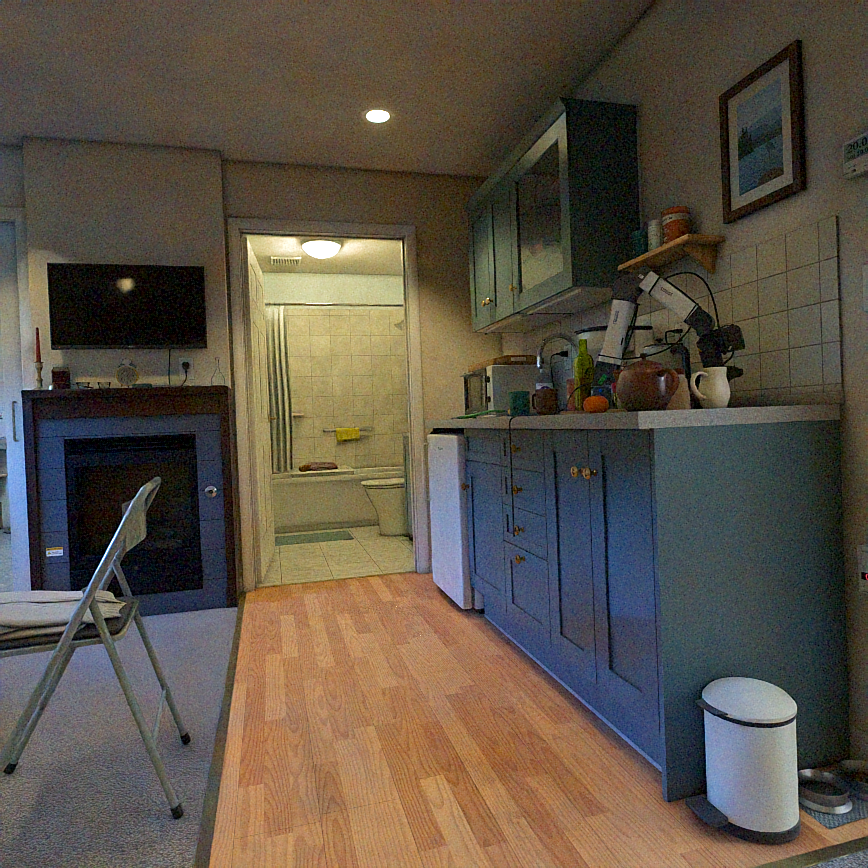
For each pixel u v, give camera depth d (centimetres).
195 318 326.6
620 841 134.1
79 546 315.9
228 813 149.3
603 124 237.0
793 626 156.2
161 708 166.8
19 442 325.5
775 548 154.7
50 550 300.6
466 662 236.2
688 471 148.1
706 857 128.3
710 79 202.4
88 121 299.4
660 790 151.6
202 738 186.0
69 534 303.2
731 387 197.9
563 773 160.4
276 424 538.0
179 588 315.0
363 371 628.7
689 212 208.8
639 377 154.7
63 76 261.0
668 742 146.8
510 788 154.8
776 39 176.2
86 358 319.1
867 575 151.2
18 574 325.4
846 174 154.1
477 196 326.9
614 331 194.3
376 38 243.6
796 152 168.6
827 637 159.0
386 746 177.2
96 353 320.3
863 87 151.6
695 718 148.7
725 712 134.4
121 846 138.9
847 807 140.8
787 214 175.1
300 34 239.3
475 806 148.2
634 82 242.9
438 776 161.3
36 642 141.0
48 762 175.8
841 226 158.9
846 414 159.8
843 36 156.2
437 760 168.9
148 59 251.5
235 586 321.3
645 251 227.0
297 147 336.2
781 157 174.7
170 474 335.4
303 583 363.8
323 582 364.8
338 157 350.9
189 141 324.2
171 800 147.2
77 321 312.1
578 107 234.2
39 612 148.1
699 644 149.0
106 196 321.5
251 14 226.6
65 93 274.0
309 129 316.3
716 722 136.9
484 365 317.4
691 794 148.4
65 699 217.3
